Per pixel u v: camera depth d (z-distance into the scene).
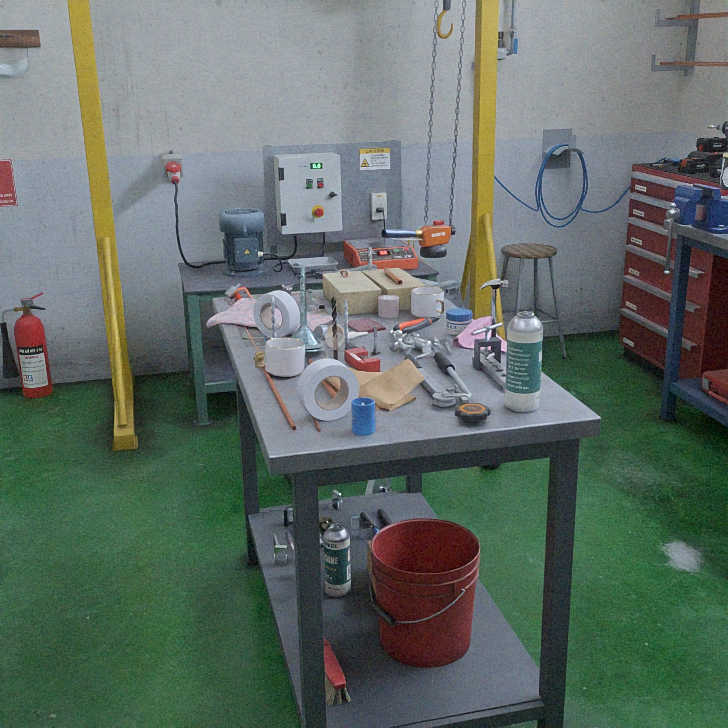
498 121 4.696
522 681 2.106
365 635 2.278
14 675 2.444
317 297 2.691
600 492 3.362
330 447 1.685
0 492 3.452
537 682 2.102
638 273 4.522
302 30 4.331
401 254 4.124
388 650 2.195
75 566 2.948
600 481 3.446
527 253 4.585
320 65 4.399
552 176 4.859
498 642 2.242
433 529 2.296
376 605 2.175
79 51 3.667
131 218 4.407
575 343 5.020
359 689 2.089
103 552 3.026
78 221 4.354
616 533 3.082
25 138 4.188
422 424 1.779
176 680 2.409
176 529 3.160
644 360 4.598
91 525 3.199
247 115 4.389
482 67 4.074
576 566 2.893
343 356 2.176
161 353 4.646
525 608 2.684
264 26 4.285
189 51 4.241
